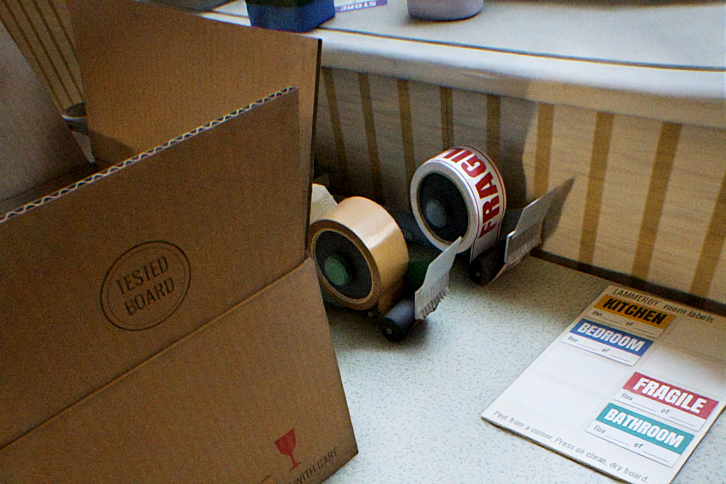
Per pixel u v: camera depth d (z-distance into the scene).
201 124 0.428
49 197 0.252
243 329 0.388
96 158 0.552
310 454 0.497
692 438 0.502
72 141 0.543
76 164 0.548
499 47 0.617
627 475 0.487
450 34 0.664
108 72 0.490
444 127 0.721
